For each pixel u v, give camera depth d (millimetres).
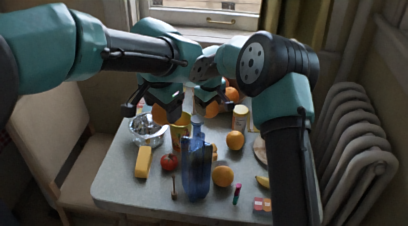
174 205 873
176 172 968
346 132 930
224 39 1259
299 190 395
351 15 1116
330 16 1056
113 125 1717
